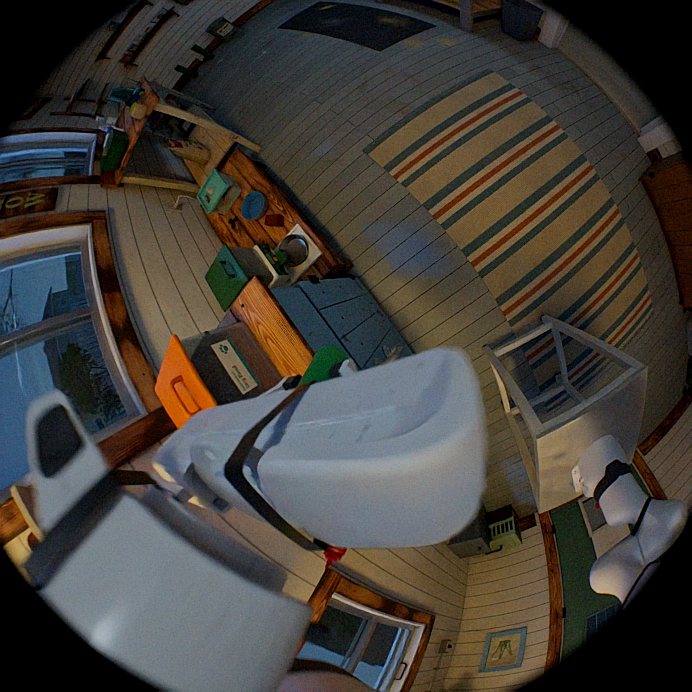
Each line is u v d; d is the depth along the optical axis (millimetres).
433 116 719
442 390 60
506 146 631
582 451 291
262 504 54
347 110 863
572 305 724
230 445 68
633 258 422
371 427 71
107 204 549
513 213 750
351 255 1136
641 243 350
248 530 467
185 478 78
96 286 451
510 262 830
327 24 527
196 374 315
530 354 891
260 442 88
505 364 966
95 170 472
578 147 400
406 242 1012
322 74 792
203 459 76
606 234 503
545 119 432
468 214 848
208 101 1122
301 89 880
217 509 84
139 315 568
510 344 820
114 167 511
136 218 685
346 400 90
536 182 633
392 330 1017
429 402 61
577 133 354
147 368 507
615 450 201
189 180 1165
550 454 336
